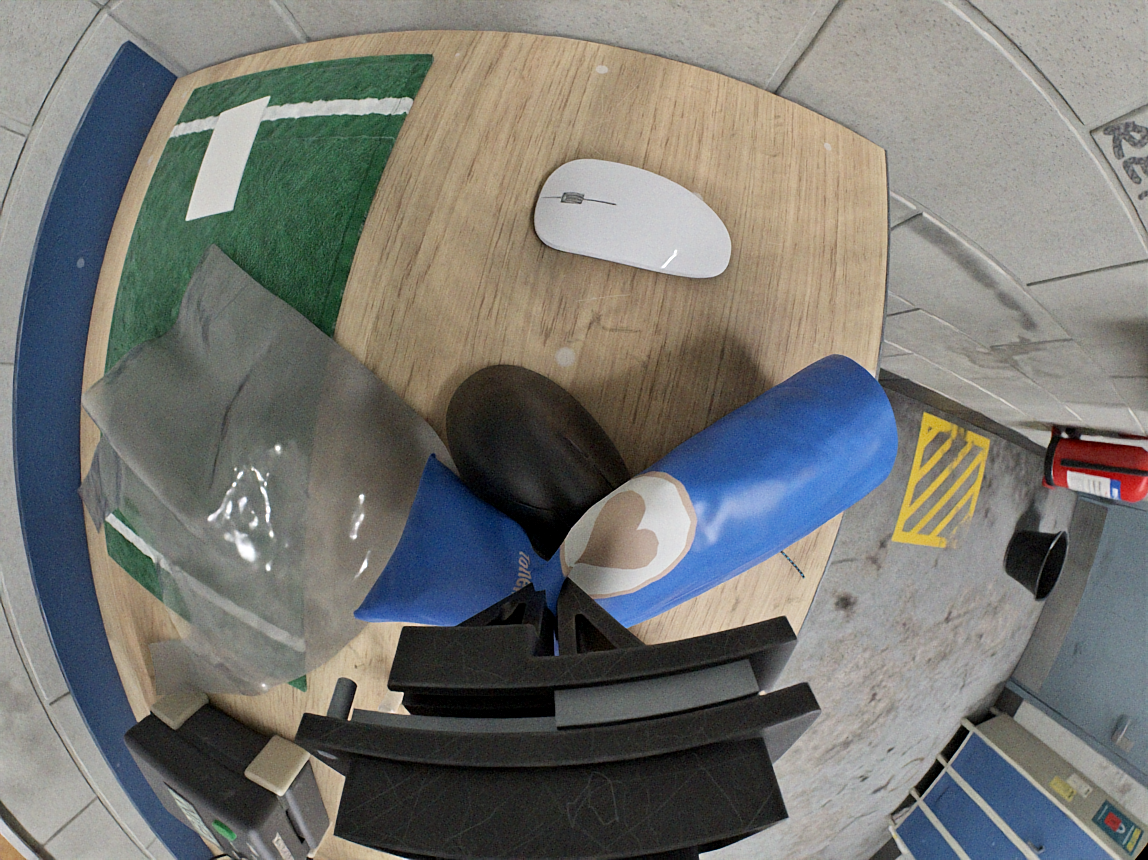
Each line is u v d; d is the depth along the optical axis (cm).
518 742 5.8
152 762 12.8
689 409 22.0
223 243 21.6
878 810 116.8
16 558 12.9
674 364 21.9
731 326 21.8
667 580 14.0
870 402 13.9
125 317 21.8
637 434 22.1
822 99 21.5
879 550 110.8
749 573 22.3
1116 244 11.2
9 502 13.1
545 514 14.6
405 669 7.2
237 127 20.9
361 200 21.4
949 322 47.1
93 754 14.3
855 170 21.3
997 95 11.2
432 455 20.0
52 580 16.9
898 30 12.1
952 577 110.9
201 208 21.2
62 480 20.1
